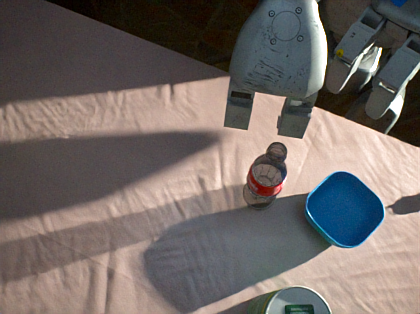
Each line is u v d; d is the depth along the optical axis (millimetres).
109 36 691
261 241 554
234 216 568
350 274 539
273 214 570
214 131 621
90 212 566
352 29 406
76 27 697
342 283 534
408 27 378
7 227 555
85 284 527
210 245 551
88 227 557
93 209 568
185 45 1683
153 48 682
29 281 527
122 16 1742
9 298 518
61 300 519
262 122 629
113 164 596
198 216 567
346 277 537
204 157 603
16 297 519
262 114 635
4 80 651
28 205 568
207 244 551
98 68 664
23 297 519
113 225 559
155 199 575
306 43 318
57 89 646
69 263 537
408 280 537
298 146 614
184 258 543
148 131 619
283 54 321
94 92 645
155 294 524
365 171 599
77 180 585
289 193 583
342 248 553
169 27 1721
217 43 1691
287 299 359
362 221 560
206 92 649
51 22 701
